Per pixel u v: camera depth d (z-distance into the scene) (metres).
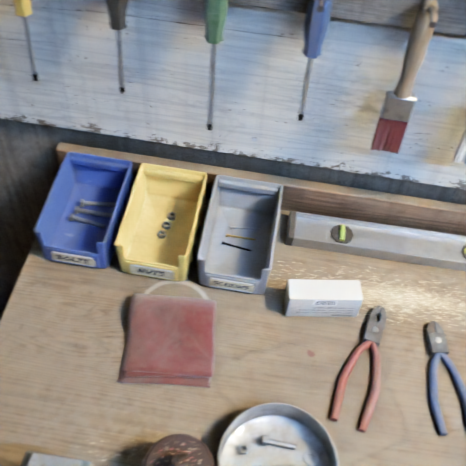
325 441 0.874
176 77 0.954
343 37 0.858
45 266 1.043
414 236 1.100
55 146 1.134
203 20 0.872
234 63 0.918
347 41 0.862
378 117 0.952
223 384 0.939
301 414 0.884
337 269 1.068
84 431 0.888
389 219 1.110
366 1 0.792
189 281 1.040
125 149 1.112
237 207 1.127
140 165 1.104
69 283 1.026
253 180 1.074
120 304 1.009
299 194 1.097
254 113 0.983
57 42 0.939
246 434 0.893
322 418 0.916
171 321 0.975
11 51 0.965
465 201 1.079
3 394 0.913
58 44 0.941
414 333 1.004
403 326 1.011
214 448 0.883
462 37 0.831
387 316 1.020
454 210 1.071
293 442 0.890
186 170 1.080
